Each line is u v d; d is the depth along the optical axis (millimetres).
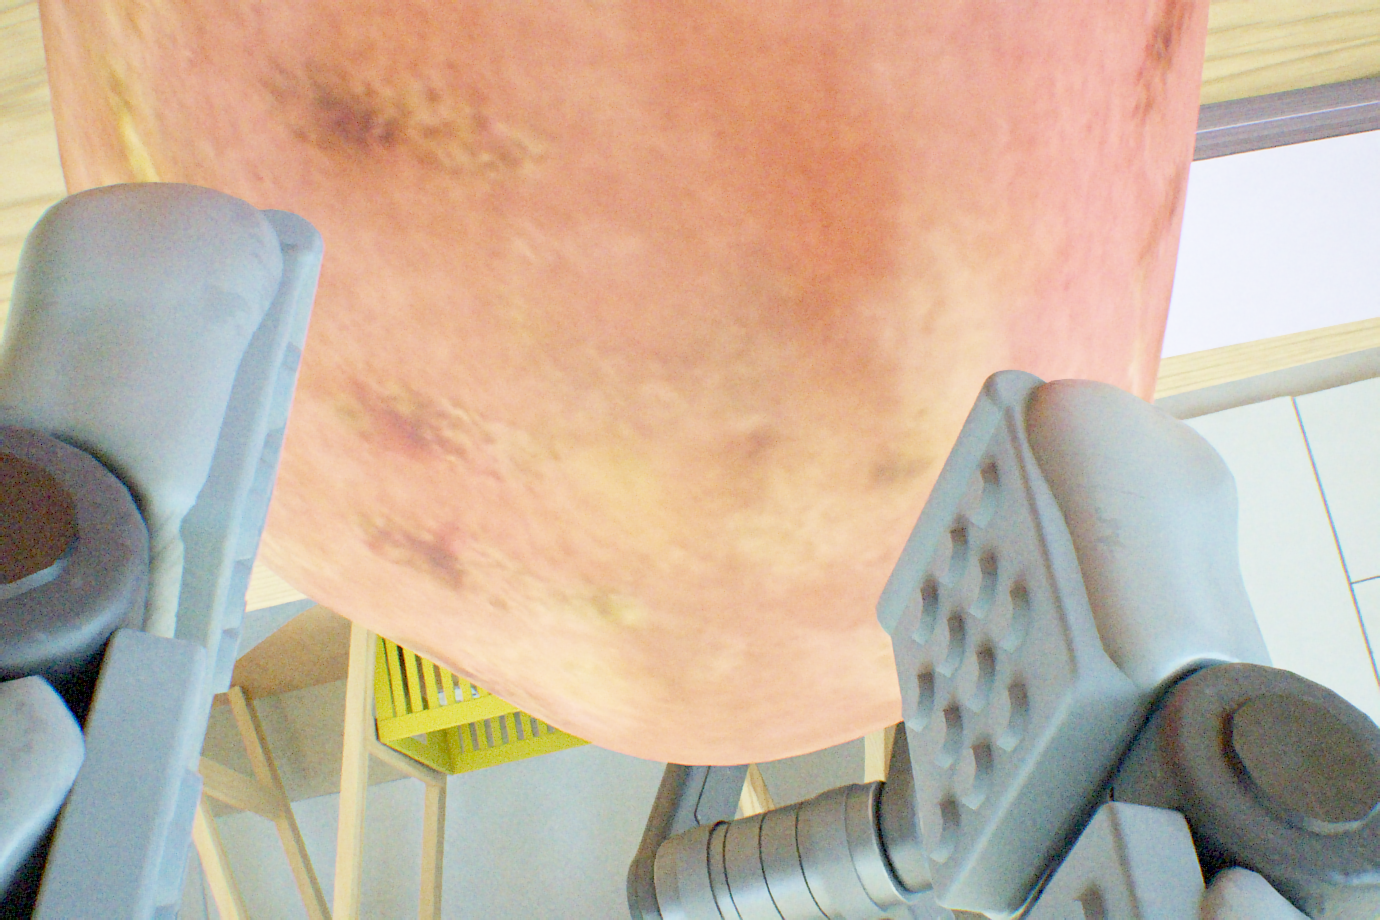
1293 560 2429
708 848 1791
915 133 101
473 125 98
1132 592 87
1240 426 2494
